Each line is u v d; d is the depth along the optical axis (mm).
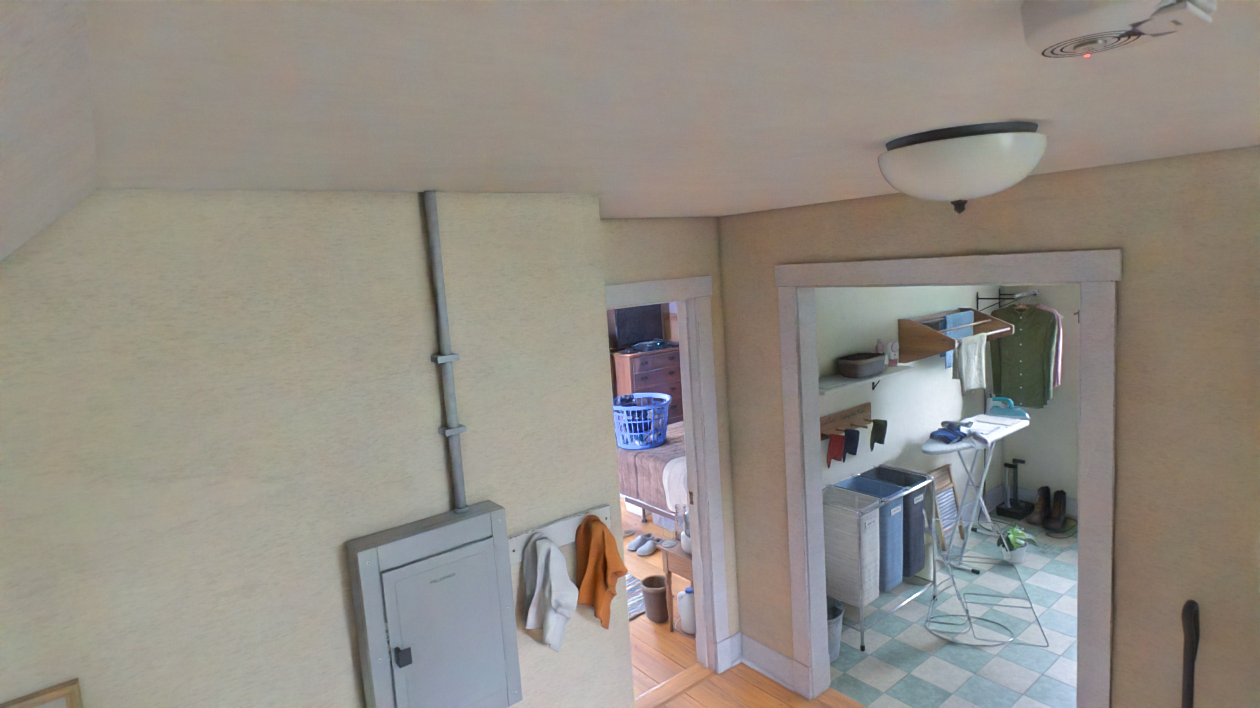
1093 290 2161
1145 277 2064
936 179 1241
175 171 1121
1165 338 2044
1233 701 2022
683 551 3854
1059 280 2231
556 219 1851
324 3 487
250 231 1400
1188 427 2026
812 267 2998
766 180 1880
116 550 1287
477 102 800
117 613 1293
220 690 1406
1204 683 2073
